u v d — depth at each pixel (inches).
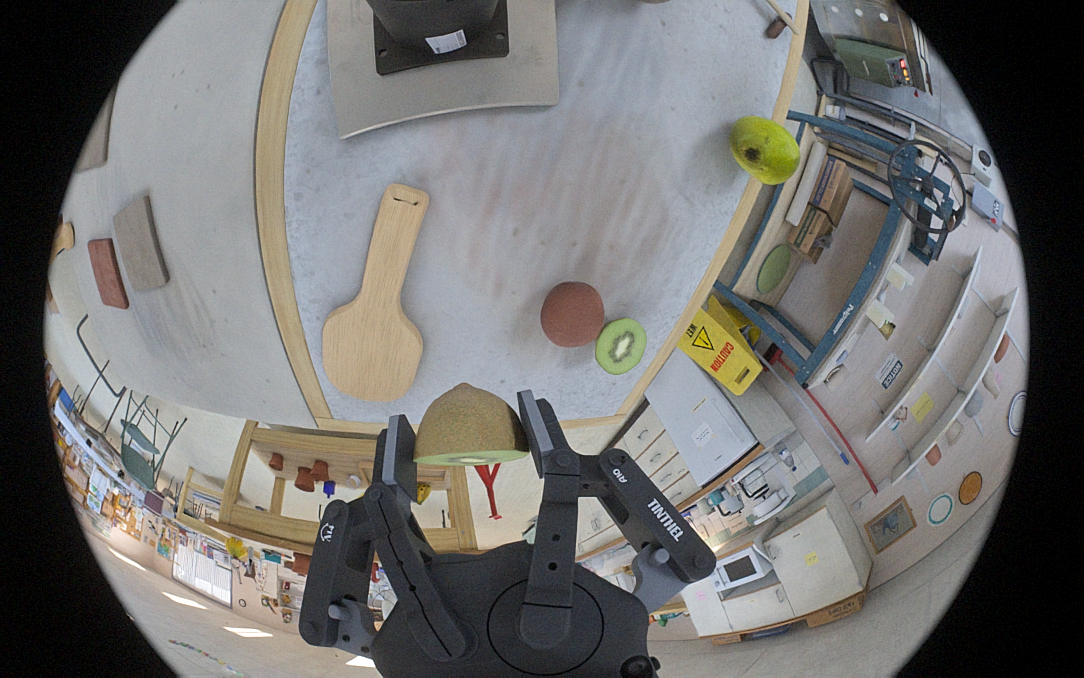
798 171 32.23
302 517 97.54
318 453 47.76
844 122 24.36
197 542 55.44
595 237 8.87
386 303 7.80
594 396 14.96
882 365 29.14
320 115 4.23
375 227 6.36
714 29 4.06
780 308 57.98
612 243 9.16
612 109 6.13
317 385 9.74
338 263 7.07
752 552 41.71
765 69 4.91
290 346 8.21
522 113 5.85
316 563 2.14
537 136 6.37
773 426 47.82
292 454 46.14
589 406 15.51
